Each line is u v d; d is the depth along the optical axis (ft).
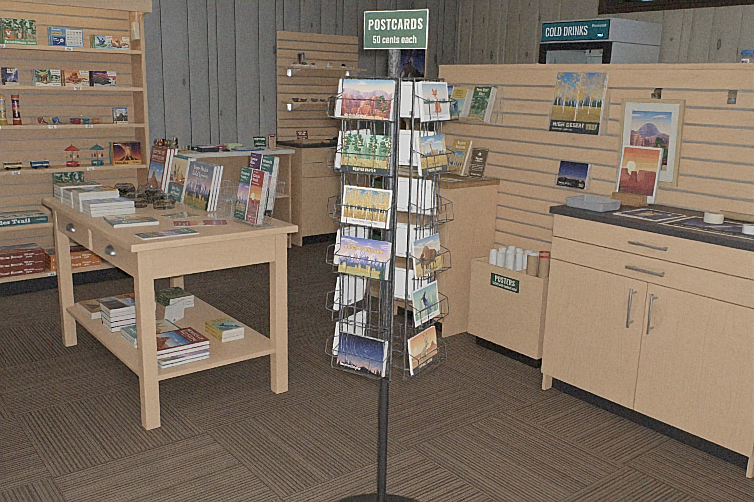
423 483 8.605
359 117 6.175
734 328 8.768
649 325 9.532
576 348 10.684
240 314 14.633
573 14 21.067
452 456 9.249
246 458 9.069
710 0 17.800
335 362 12.253
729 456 9.258
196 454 9.134
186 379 11.403
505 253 13.148
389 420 10.193
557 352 10.977
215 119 19.838
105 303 11.547
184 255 9.595
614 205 10.433
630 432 10.023
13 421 9.876
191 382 11.295
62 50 15.582
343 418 10.217
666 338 9.504
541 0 21.898
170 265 9.498
